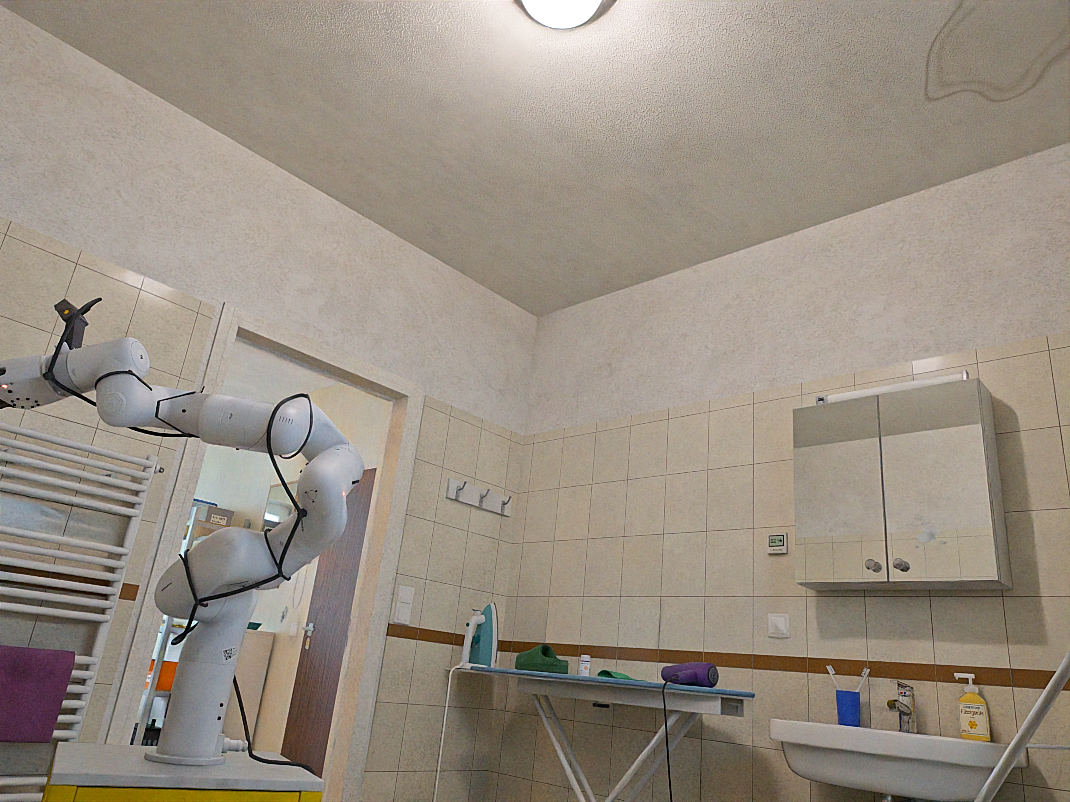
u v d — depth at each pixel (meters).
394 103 2.664
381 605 3.074
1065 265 2.413
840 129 2.572
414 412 3.364
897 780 1.894
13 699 2.051
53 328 2.369
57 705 2.124
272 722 4.593
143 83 2.692
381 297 3.352
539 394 3.905
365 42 2.416
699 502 3.041
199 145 2.838
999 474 2.332
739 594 2.799
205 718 1.259
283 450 1.257
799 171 2.793
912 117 2.489
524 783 3.183
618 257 3.467
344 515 1.263
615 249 3.406
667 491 3.163
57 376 1.251
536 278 3.719
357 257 3.291
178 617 1.266
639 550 3.164
